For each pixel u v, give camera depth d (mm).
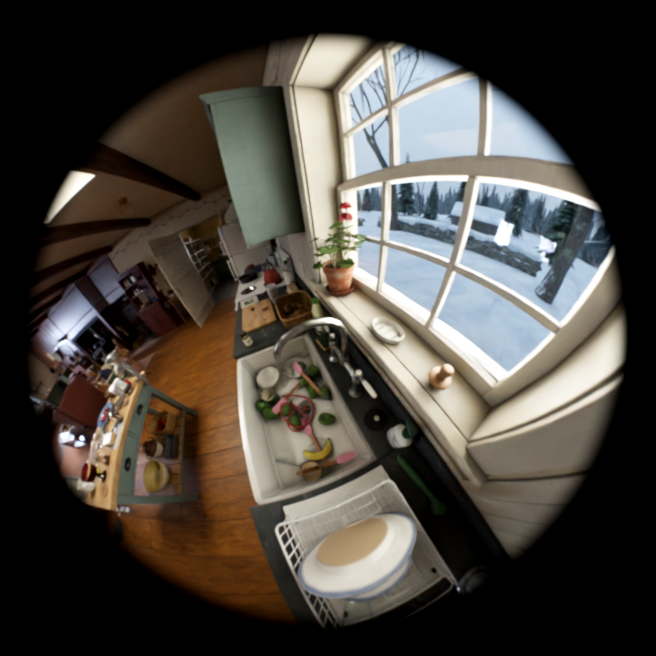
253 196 471
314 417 715
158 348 2377
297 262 1113
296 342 892
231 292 3804
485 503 122
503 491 93
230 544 423
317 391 717
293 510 272
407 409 401
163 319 2549
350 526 188
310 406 759
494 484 117
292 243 1033
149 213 1303
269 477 446
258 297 1256
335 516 255
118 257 1427
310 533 218
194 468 881
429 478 292
